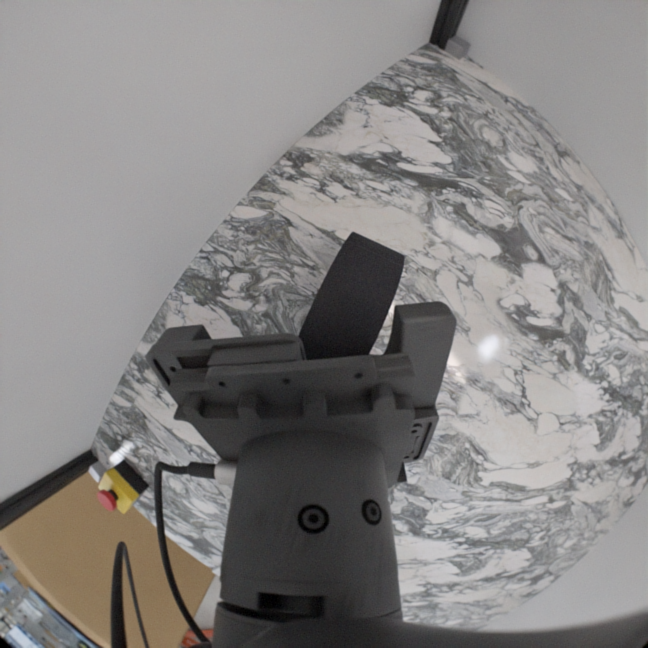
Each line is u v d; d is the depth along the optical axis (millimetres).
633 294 257
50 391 186
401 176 281
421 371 97
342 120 281
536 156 261
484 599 315
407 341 88
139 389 326
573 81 160
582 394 277
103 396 307
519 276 277
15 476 154
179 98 125
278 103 205
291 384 73
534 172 264
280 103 207
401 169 280
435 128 272
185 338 88
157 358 83
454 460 298
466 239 280
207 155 195
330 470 67
